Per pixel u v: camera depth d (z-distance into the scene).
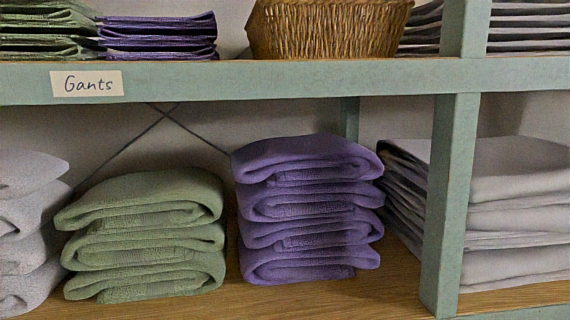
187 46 0.486
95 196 0.522
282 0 0.403
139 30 0.492
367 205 0.565
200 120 0.797
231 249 0.681
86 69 0.344
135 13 0.726
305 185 0.548
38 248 0.528
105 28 0.468
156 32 0.518
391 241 0.703
